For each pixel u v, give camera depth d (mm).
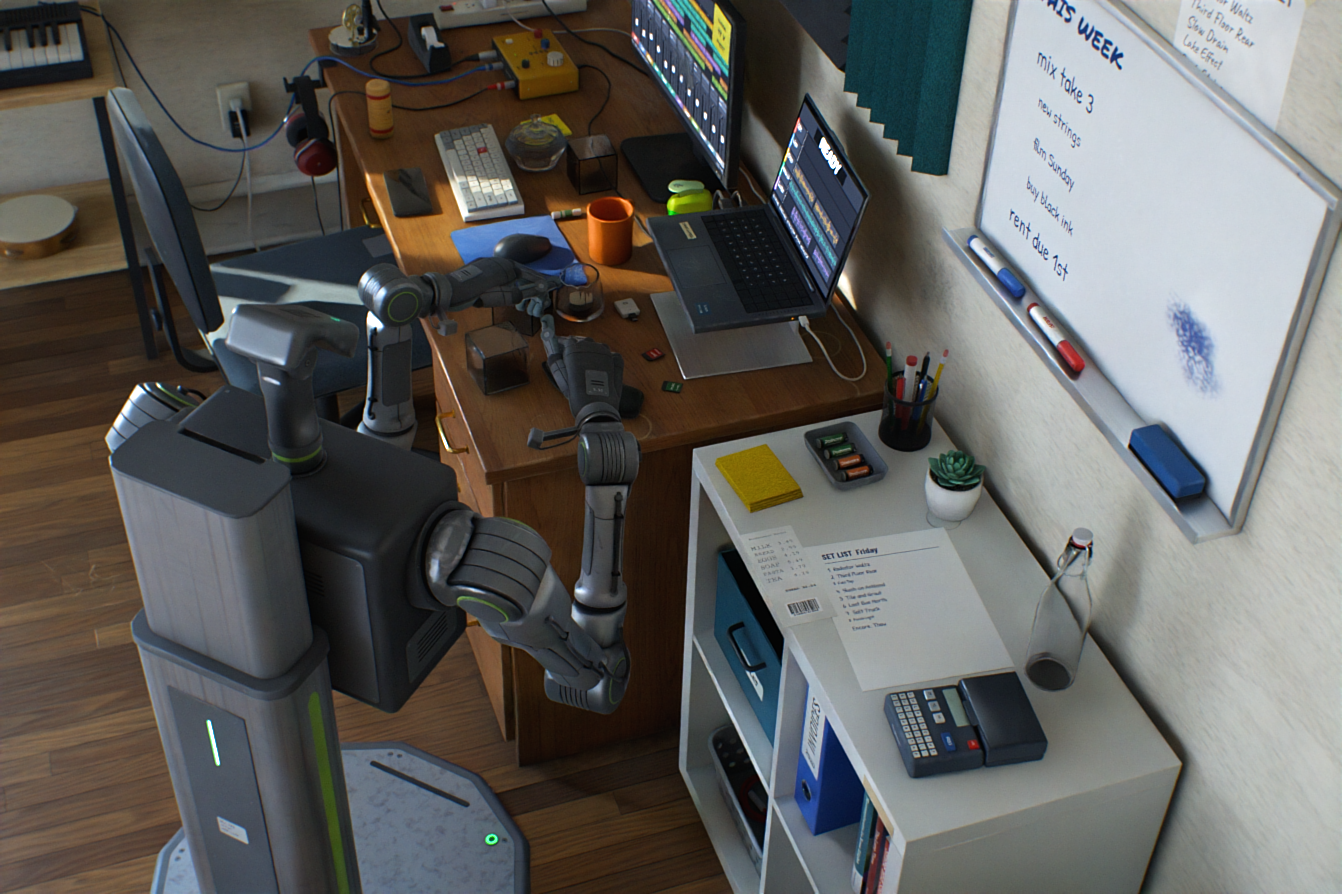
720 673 2827
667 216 2962
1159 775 2230
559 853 3021
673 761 3182
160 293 3236
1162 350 2100
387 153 3351
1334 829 1978
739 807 2915
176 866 2674
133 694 3268
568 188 3275
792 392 2827
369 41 3639
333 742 2222
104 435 3830
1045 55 2225
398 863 2690
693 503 2731
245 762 2175
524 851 2717
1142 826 2298
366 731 3216
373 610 2098
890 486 2621
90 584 3483
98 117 3625
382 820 2750
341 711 3250
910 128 2591
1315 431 1868
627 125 3457
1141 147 2058
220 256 4363
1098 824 2256
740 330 2941
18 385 3953
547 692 2505
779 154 3227
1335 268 1784
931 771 2192
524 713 3073
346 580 2085
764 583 2456
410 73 3592
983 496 2610
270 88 4160
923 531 2547
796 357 2888
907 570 2484
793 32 3046
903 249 2786
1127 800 2242
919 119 2532
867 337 2998
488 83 3570
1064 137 2220
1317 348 1837
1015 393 2514
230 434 2188
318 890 2331
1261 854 2133
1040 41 2230
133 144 3021
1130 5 2043
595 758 3183
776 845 2722
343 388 3323
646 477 2809
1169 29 1978
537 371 2850
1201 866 2276
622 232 3041
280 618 2032
